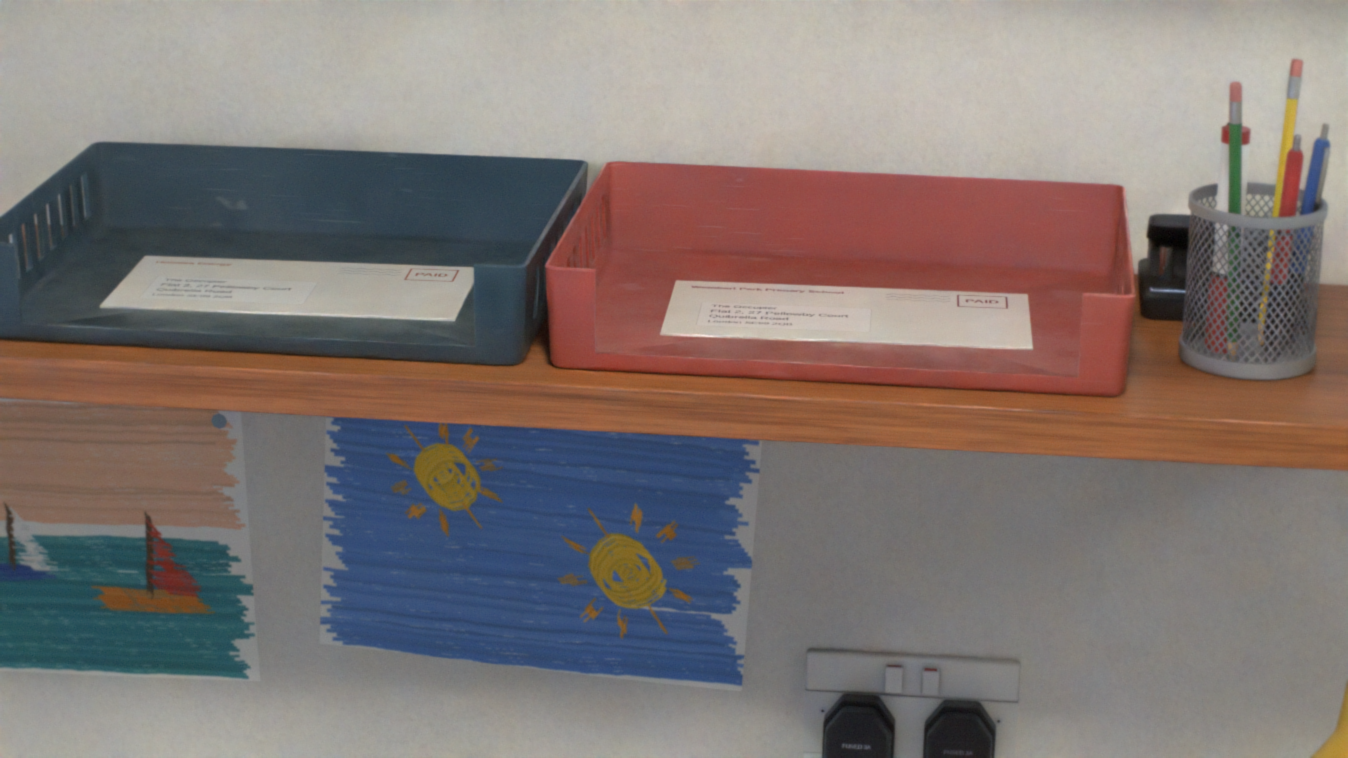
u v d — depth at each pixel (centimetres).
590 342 170.6
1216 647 199.4
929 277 188.8
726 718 205.8
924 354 173.7
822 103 191.3
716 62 191.4
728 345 174.9
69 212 191.3
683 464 200.1
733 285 186.1
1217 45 186.6
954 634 201.6
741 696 205.1
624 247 193.8
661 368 170.6
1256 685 199.9
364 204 195.5
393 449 202.5
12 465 206.8
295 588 207.1
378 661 208.0
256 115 196.6
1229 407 166.4
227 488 205.2
